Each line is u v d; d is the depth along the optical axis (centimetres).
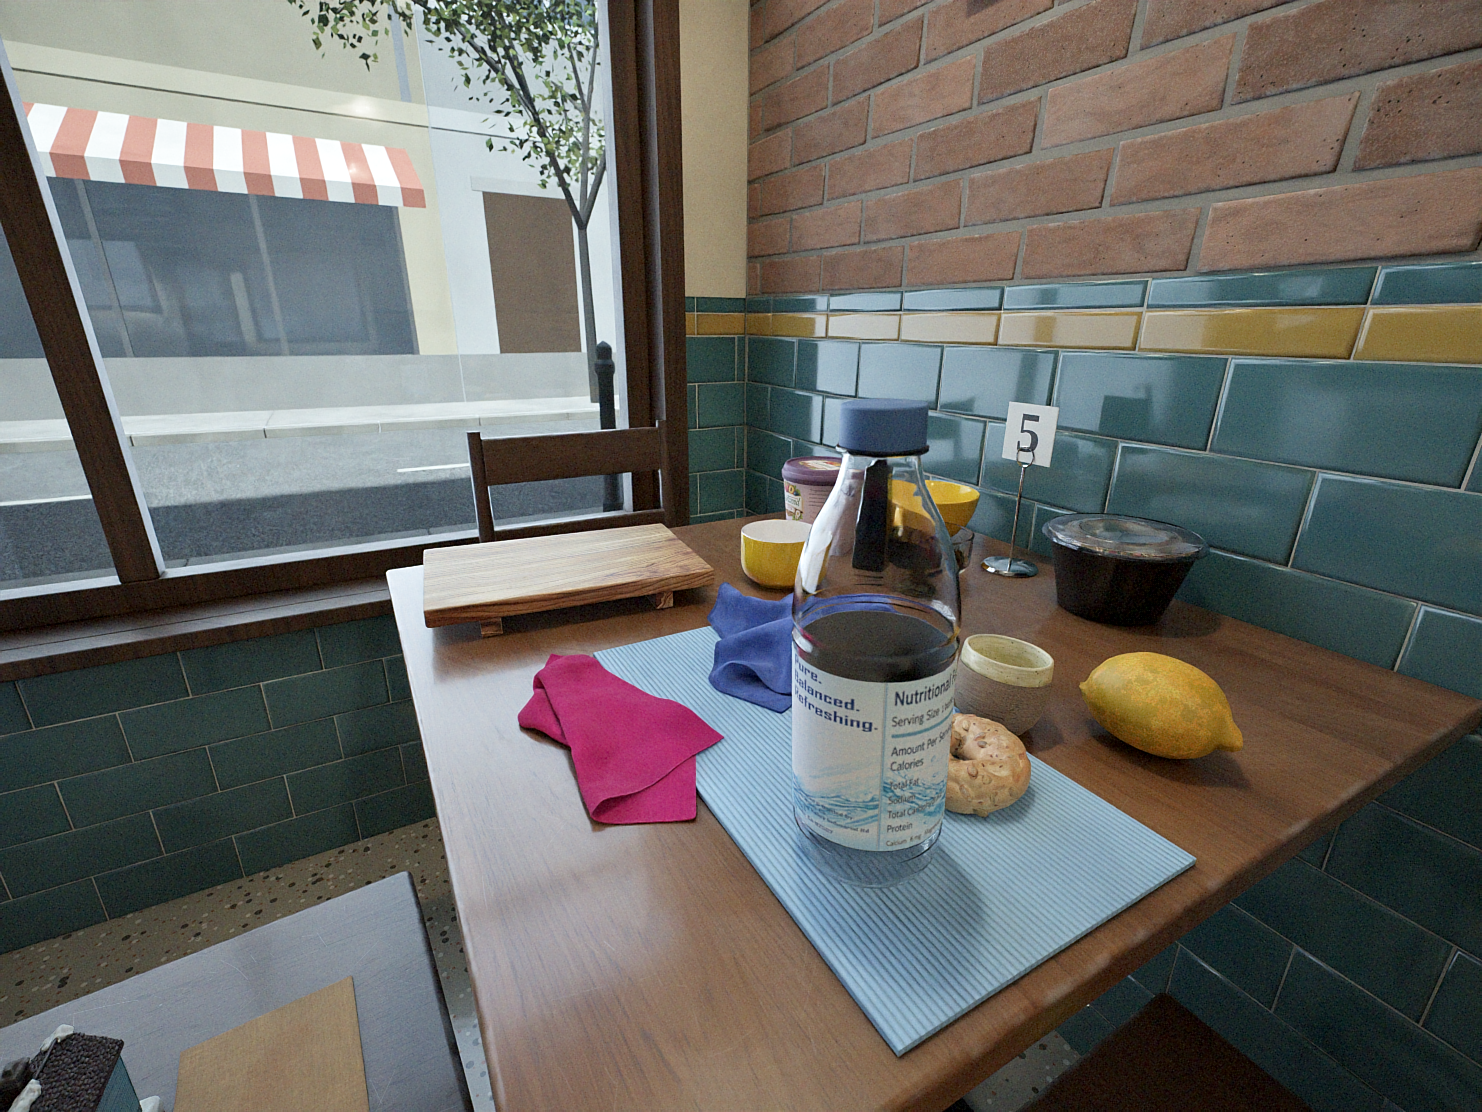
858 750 34.2
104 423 112.6
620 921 36.5
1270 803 46.0
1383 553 63.4
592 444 132.2
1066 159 83.7
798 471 92.5
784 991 32.8
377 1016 61.7
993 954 34.3
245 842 134.0
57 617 116.7
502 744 51.5
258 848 135.5
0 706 110.0
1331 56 61.4
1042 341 90.0
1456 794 61.8
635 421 156.7
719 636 68.0
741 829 42.4
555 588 70.5
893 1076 29.2
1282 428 68.6
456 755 50.2
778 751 50.1
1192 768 49.4
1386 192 59.6
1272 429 69.3
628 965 34.1
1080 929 35.7
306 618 122.1
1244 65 66.9
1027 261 90.4
